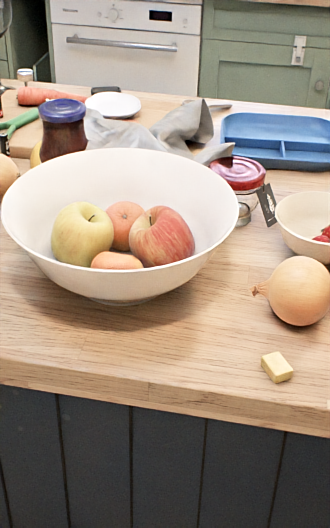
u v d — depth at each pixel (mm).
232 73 2386
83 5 2329
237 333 696
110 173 839
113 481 1055
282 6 2220
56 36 2414
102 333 690
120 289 645
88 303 732
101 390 654
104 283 633
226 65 2374
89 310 722
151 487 1045
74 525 1144
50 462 1059
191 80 2409
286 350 676
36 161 923
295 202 846
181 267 638
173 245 724
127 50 2393
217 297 748
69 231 718
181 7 2269
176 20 2297
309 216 856
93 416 977
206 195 791
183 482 1023
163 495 1050
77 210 733
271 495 1000
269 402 619
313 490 975
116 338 684
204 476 1005
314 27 2245
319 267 679
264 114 1163
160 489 1043
